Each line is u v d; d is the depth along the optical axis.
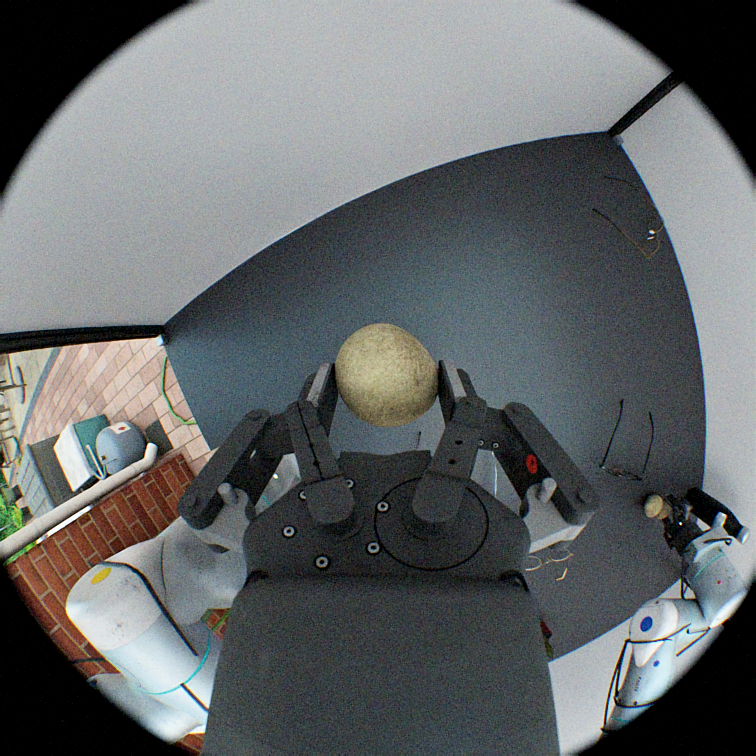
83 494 0.753
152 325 0.455
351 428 0.492
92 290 0.241
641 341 0.432
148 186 0.176
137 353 1.338
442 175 0.418
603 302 0.429
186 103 0.118
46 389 1.489
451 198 0.424
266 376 0.488
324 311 0.466
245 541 0.070
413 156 0.363
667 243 0.390
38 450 1.042
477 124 0.310
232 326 0.479
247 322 0.477
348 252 0.449
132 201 0.178
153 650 0.109
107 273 0.240
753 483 0.251
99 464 1.222
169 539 0.224
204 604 0.191
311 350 0.477
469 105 0.259
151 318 0.431
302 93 0.171
